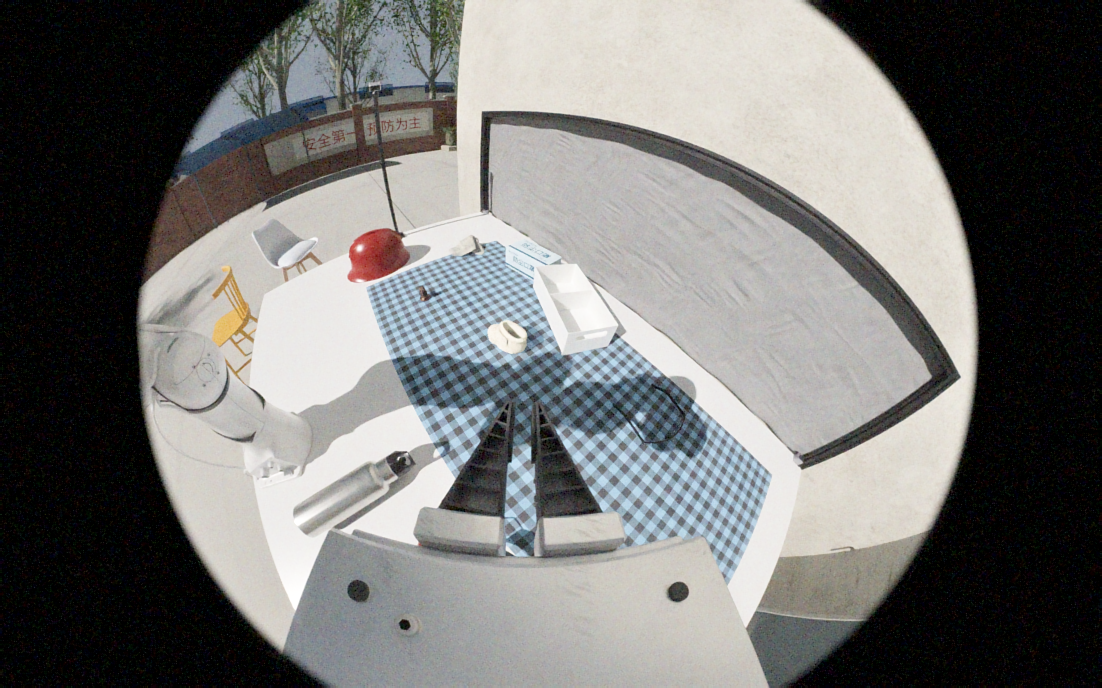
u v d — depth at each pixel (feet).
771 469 1.560
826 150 0.717
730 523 1.249
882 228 0.626
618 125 1.589
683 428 1.786
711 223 1.601
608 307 2.657
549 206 2.872
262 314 1.696
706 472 1.536
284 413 1.005
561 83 1.848
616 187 2.075
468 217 3.774
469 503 0.261
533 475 1.413
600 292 2.821
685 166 1.505
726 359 2.043
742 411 1.974
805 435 1.538
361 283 2.315
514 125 2.523
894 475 0.730
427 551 0.165
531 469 1.438
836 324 1.104
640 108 1.546
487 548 0.171
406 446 1.363
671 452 1.634
